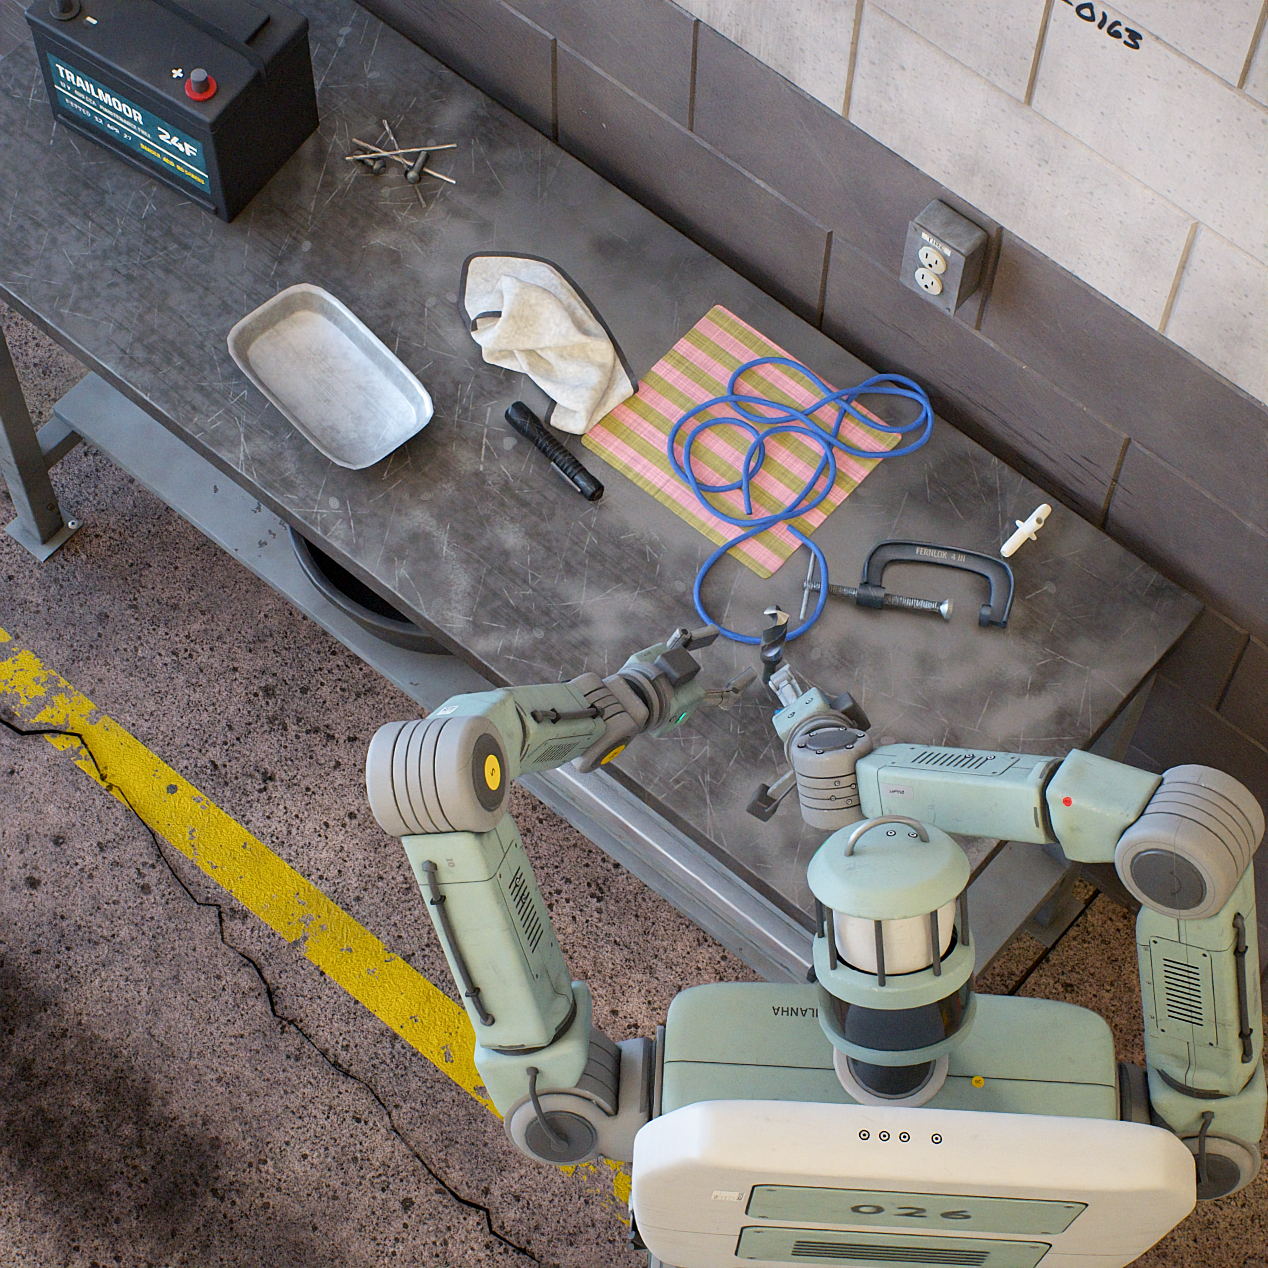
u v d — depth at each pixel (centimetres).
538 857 404.4
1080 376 314.1
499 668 319.2
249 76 329.1
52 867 402.9
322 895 401.5
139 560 424.1
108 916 399.8
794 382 335.4
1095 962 398.6
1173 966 256.1
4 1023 392.9
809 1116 225.7
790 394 334.7
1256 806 249.7
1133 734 363.8
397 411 331.7
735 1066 265.8
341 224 344.5
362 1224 381.4
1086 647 321.1
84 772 409.2
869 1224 245.2
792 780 278.1
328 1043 392.1
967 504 328.8
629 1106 269.8
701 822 311.4
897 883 246.2
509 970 260.7
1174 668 345.1
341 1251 379.8
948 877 247.5
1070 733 316.5
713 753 315.0
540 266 341.2
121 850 404.1
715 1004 268.4
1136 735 363.5
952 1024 253.2
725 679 318.9
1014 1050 266.8
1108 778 252.0
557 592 323.3
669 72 327.2
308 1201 382.6
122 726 412.4
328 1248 379.9
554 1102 268.5
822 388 334.4
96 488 429.3
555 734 270.7
